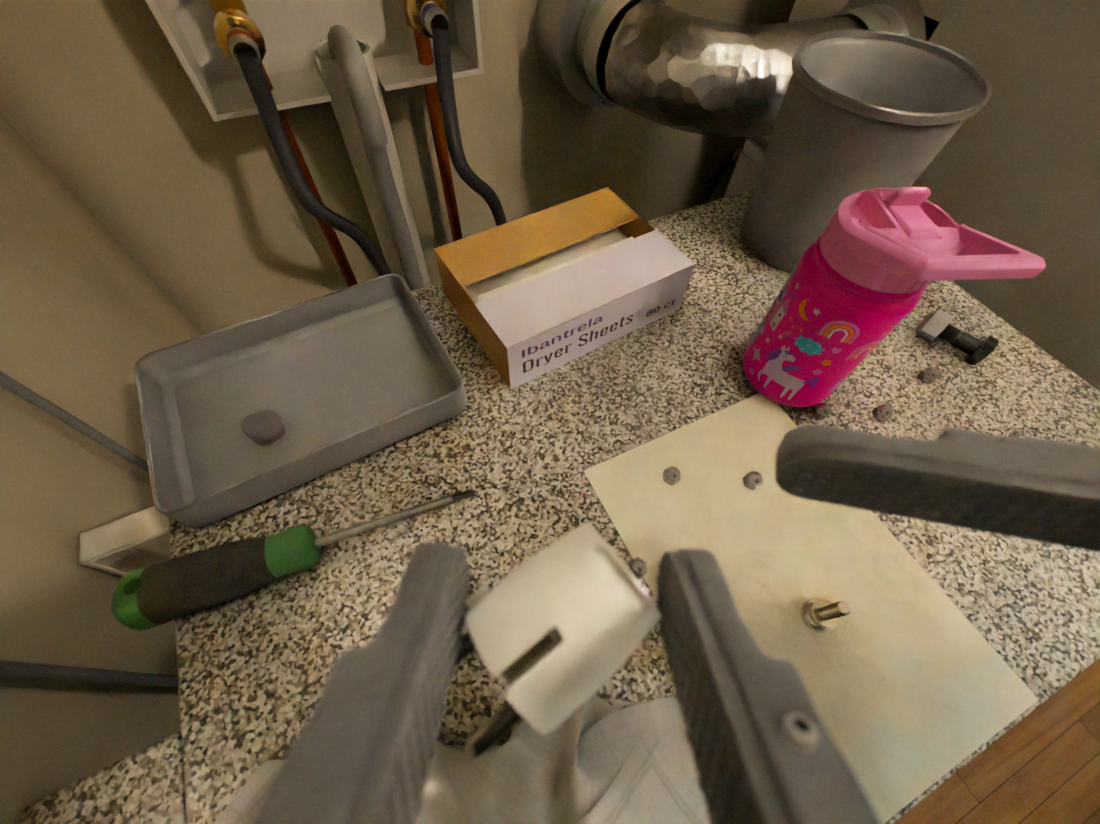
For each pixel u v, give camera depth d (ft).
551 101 2.139
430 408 1.074
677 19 1.560
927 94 1.273
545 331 1.109
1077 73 1.303
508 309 1.141
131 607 0.822
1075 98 1.322
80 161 1.592
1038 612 0.961
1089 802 3.225
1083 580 0.999
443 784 0.771
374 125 1.562
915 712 0.860
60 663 0.924
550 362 1.222
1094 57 1.267
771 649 0.907
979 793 3.228
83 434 1.226
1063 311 1.505
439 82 1.528
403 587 0.321
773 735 0.228
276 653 0.880
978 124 1.527
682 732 0.816
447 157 1.988
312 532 0.955
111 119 1.545
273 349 1.245
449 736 0.820
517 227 1.309
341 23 1.600
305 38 1.589
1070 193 1.396
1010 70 1.417
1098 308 1.431
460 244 1.263
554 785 0.769
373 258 1.911
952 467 0.372
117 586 0.842
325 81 1.592
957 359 1.315
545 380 1.234
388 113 1.884
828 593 0.966
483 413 1.174
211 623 0.904
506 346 1.079
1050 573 1.004
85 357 1.355
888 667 0.897
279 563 0.899
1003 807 3.194
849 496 0.425
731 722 0.236
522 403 1.193
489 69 1.923
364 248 1.843
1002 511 0.385
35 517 0.995
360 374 1.210
